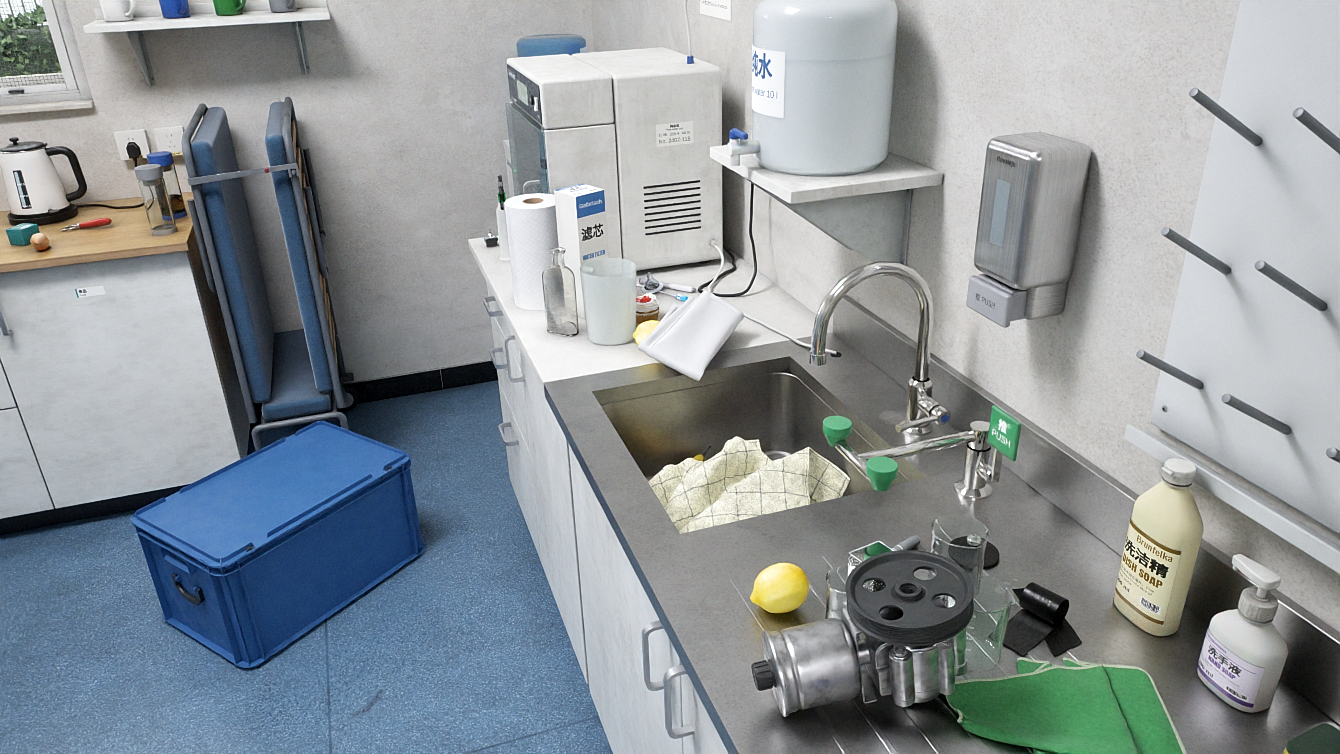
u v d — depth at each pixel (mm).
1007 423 1307
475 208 3491
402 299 3538
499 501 3005
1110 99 1187
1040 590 1162
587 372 1835
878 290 1802
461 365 3714
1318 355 965
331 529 2474
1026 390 1438
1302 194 952
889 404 1686
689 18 2483
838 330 1945
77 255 2578
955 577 1034
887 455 1339
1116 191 1203
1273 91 963
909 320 1717
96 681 2336
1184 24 1068
